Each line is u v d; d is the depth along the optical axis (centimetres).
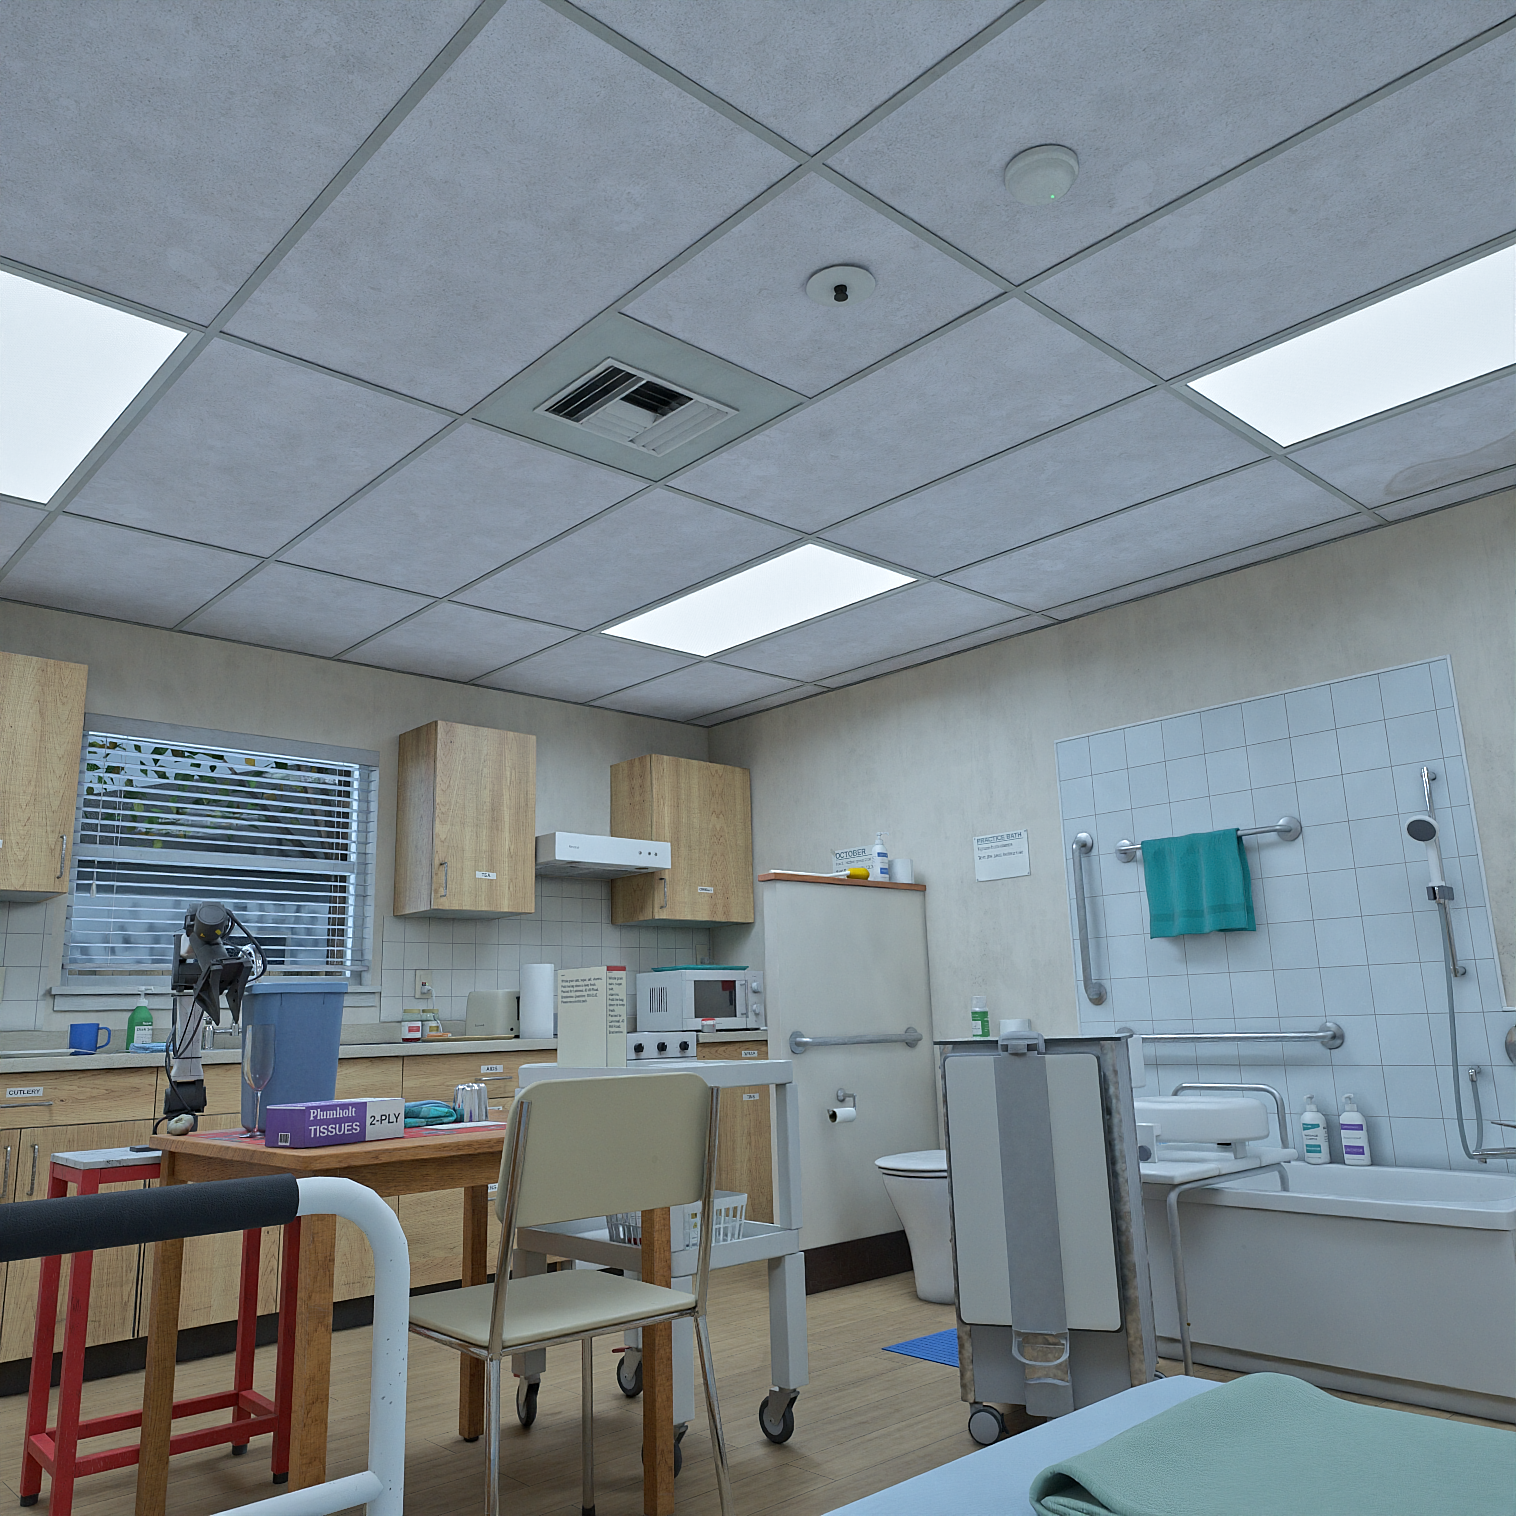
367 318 263.8
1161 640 448.1
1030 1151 271.7
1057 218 237.9
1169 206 234.5
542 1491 255.4
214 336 267.8
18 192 221.9
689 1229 276.2
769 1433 280.6
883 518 376.8
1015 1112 274.3
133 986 425.3
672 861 558.1
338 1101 228.6
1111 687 461.0
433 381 289.9
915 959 502.6
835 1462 266.7
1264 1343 318.4
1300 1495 97.2
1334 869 392.2
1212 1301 329.6
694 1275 471.8
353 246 239.7
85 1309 247.5
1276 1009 400.1
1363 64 201.7
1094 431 325.2
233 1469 274.8
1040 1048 278.8
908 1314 398.6
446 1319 207.2
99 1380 351.6
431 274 249.2
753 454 331.8
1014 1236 269.6
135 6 182.9
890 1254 461.9
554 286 254.4
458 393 295.7
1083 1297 263.9
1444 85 206.8
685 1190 217.3
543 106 205.0
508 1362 355.9
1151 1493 97.5
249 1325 290.3
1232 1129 332.0
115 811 437.7
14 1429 309.2
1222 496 368.7
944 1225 412.4
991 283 258.3
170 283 249.5
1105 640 465.4
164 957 437.2
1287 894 402.1
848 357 285.0
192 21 185.9
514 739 512.5
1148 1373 278.1
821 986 463.3
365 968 486.6
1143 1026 433.6
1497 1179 339.9
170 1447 252.8
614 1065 305.8
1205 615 436.6
